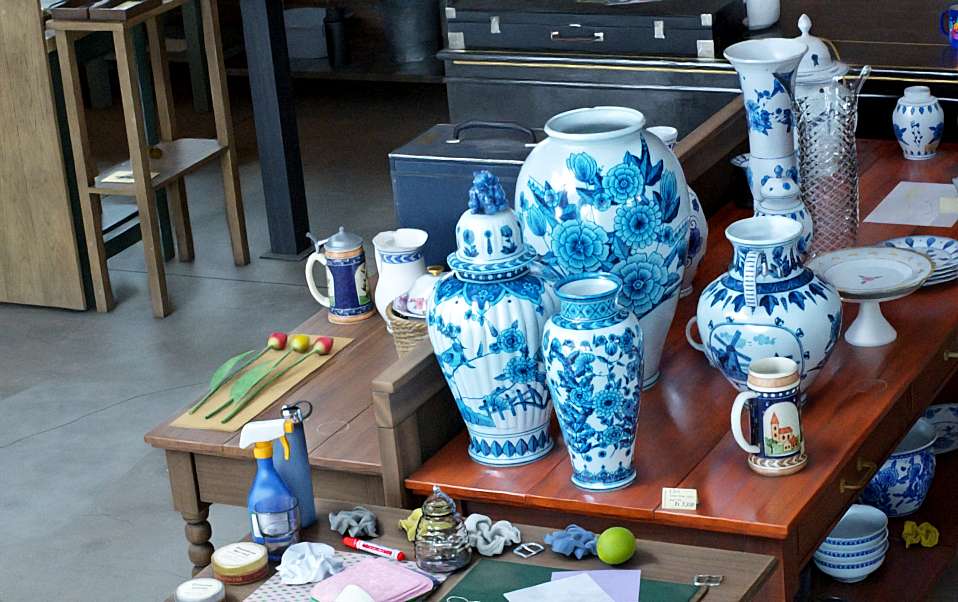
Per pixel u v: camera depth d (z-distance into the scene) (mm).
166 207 8247
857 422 4579
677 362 4946
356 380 5025
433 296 4493
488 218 4425
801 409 4394
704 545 4346
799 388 4374
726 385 4810
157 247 7692
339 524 4351
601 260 4631
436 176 5297
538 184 4657
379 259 5307
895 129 6027
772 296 4544
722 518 4256
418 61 9645
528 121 6741
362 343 5219
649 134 4715
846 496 4592
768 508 4273
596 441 4359
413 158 5308
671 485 4402
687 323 5143
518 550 4255
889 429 4784
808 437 4538
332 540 4373
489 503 4527
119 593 5945
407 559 4272
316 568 4217
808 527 4401
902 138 6013
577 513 4400
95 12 7471
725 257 5501
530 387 4477
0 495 6567
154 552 6146
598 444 4363
